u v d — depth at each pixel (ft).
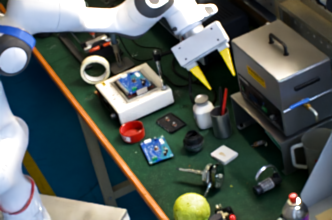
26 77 16.196
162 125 10.053
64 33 11.879
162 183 9.366
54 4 7.700
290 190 8.938
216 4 11.014
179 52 8.342
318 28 9.079
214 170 9.012
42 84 15.931
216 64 10.809
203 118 9.826
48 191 13.696
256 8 11.147
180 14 8.267
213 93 10.382
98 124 10.337
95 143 12.266
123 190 12.838
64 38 11.818
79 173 13.886
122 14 8.323
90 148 12.270
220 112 9.700
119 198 13.283
